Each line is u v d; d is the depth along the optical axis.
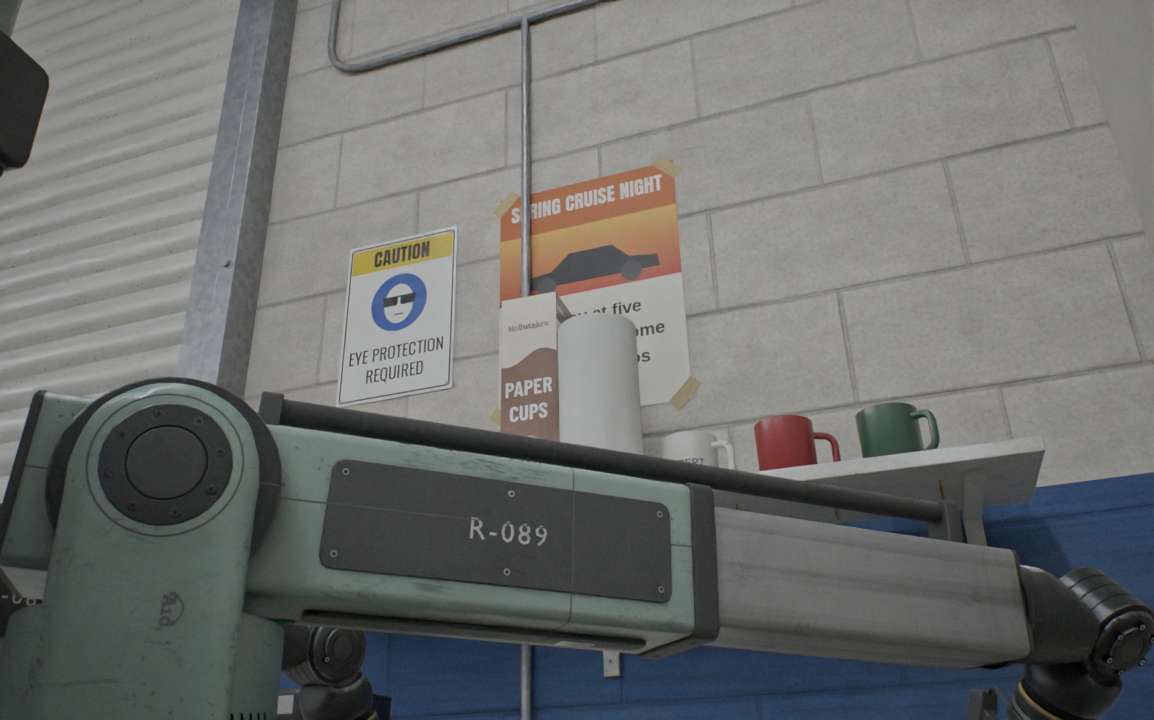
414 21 2.198
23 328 2.142
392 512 0.490
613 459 0.592
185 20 2.417
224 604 0.405
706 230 1.702
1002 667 0.635
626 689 1.424
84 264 2.162
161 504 0.410
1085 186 1.498
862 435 1.286
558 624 0.510
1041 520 1.326
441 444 0.558
